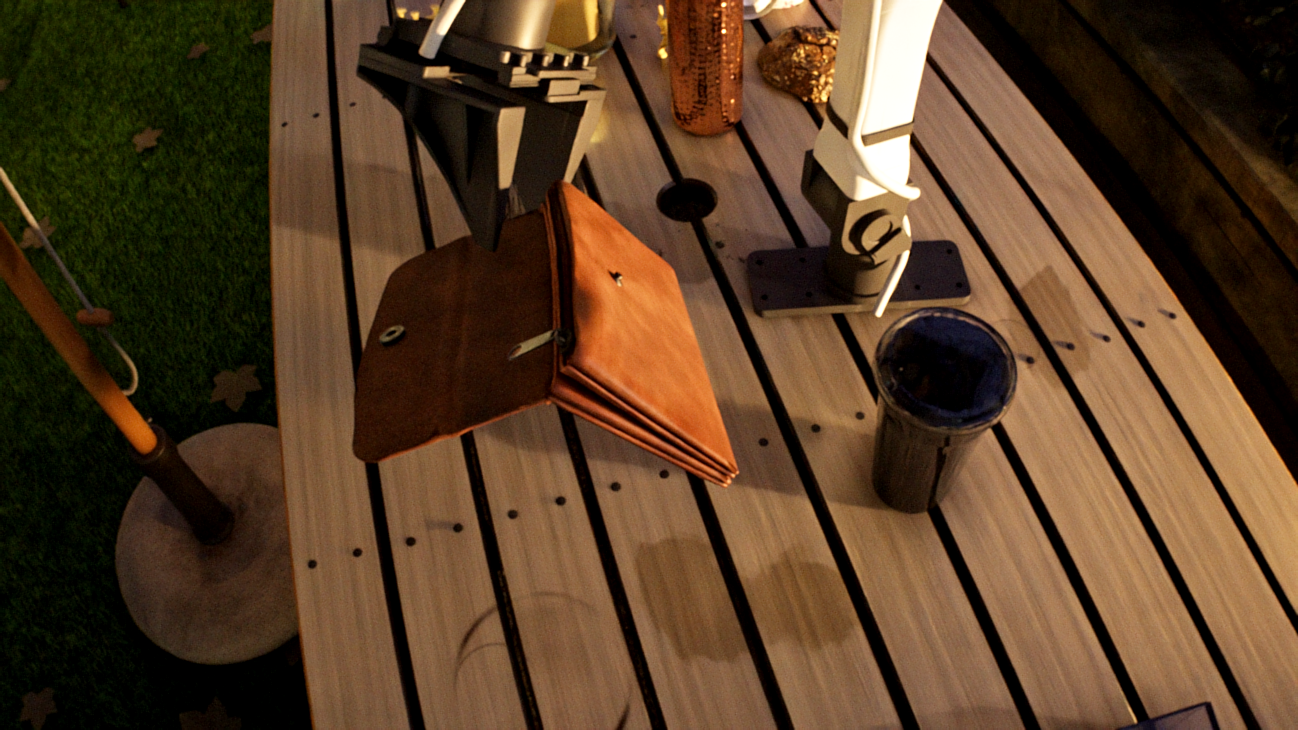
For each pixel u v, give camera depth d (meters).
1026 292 0.875
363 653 0.700
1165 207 1.340
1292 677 0.633
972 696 0.656
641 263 0.523
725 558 0.749
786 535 0.746
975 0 1.719
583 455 0.800
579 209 0.500
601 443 0.805
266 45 2.477
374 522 0.769
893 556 0.729
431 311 0.476
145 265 2.003
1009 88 1.055
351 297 0.934
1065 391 0.809
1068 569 0.719
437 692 0.681
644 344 0.429
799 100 1.050
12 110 2.442
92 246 2.064
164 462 1.307
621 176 0.989
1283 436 1.093
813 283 0.880
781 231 0.934
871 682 0.670
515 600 0.724
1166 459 0.760
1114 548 0.717
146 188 2.170
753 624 0.706
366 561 0.747
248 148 2.219
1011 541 0.729
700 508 0.767
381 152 1.035
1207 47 1.254
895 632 0.692
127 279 1.982
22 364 1.854
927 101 1.042
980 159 0.984
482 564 0.743
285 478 0.796
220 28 2.569
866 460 0.781
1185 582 0.692
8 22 2.768
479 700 0.677
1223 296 1.250
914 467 0.682
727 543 0.744
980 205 0.944
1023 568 0.714
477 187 0.498
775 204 0.958
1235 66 1.227
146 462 1.285
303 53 1.165
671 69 0.972
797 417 0.809
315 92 1.112
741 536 0.747
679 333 0.484
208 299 1.937
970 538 0.733
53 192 2.200
